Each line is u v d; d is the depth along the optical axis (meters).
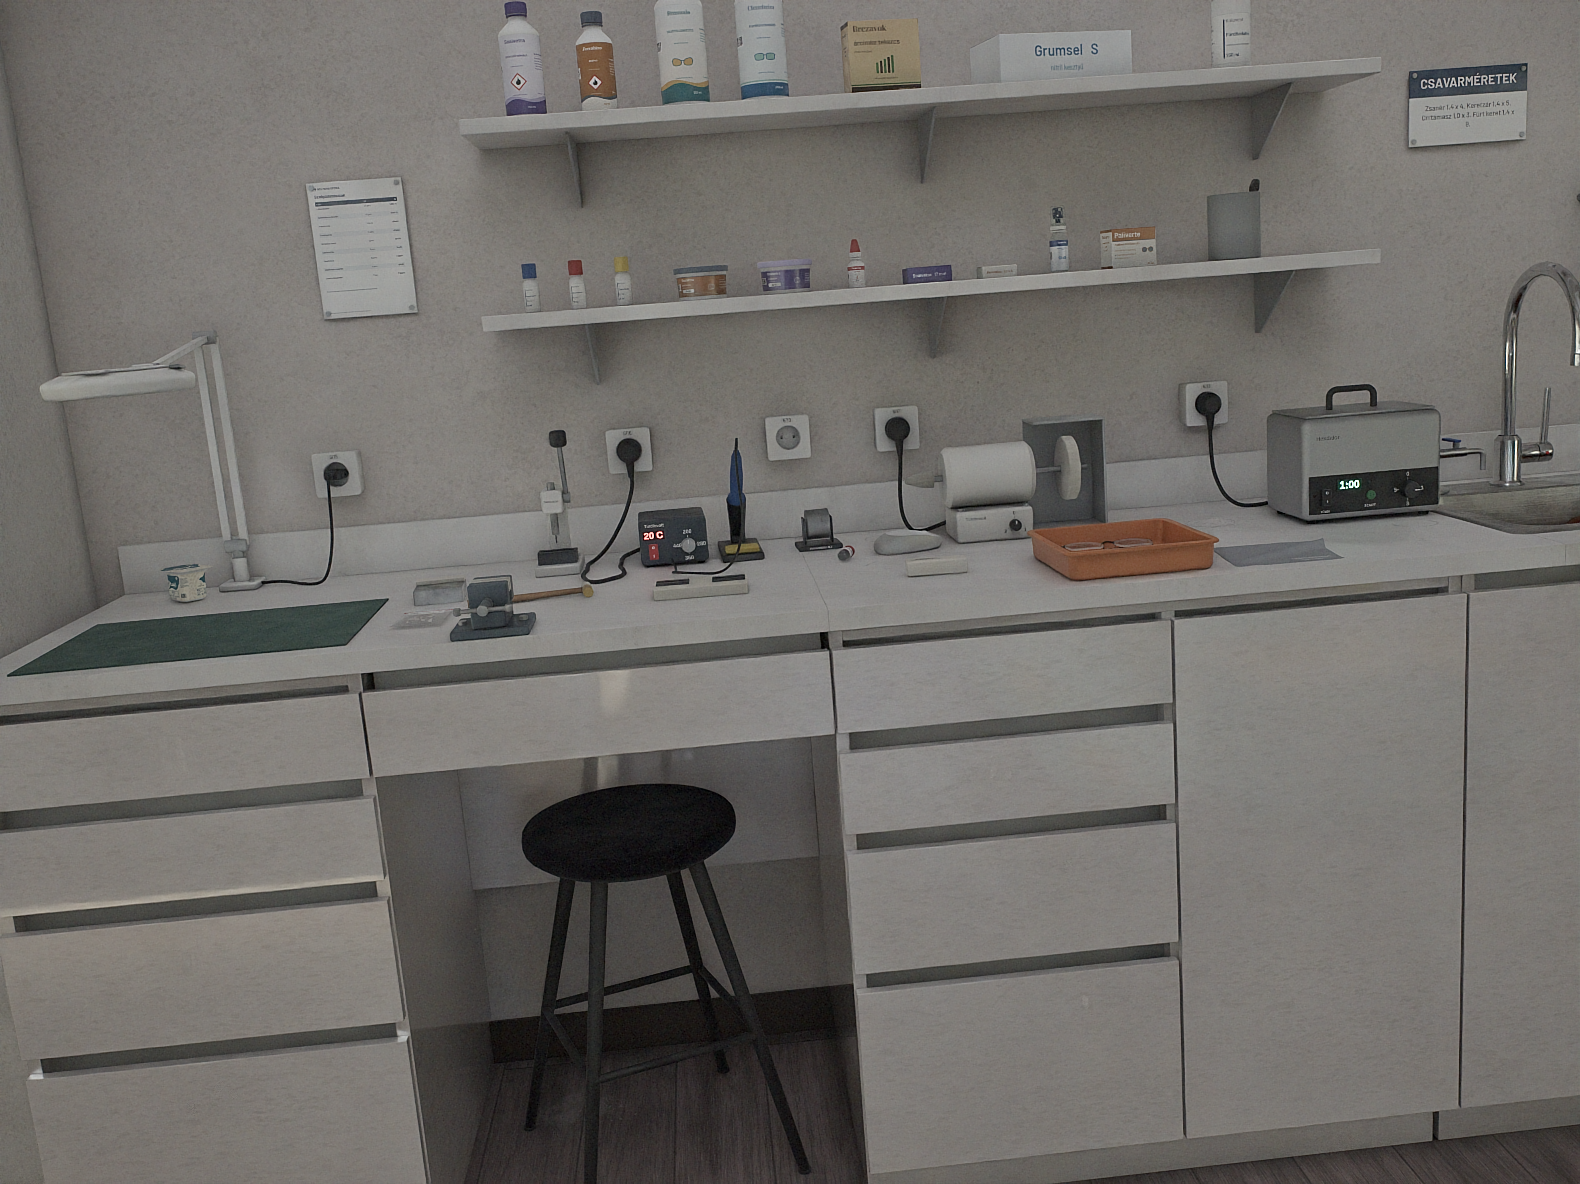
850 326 2.397
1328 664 1.933
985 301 2.406
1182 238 2.410
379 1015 1.929
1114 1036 2.015
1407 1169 2.099
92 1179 1.944
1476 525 2.096
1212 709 1.933
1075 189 2.382
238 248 2.303
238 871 1.878
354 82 2.269
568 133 2.159
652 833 2.082
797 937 2.597
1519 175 2.431
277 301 2.323
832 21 2.304
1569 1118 2.171
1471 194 2.431
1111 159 2.377
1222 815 1.963
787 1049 2.566
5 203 2.188
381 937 1.909
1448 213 2.434
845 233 2.368
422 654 1.838
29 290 2.243
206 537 2.386
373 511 2.398
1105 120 2.364
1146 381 2.451
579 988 2.585
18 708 1.835
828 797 2.171
